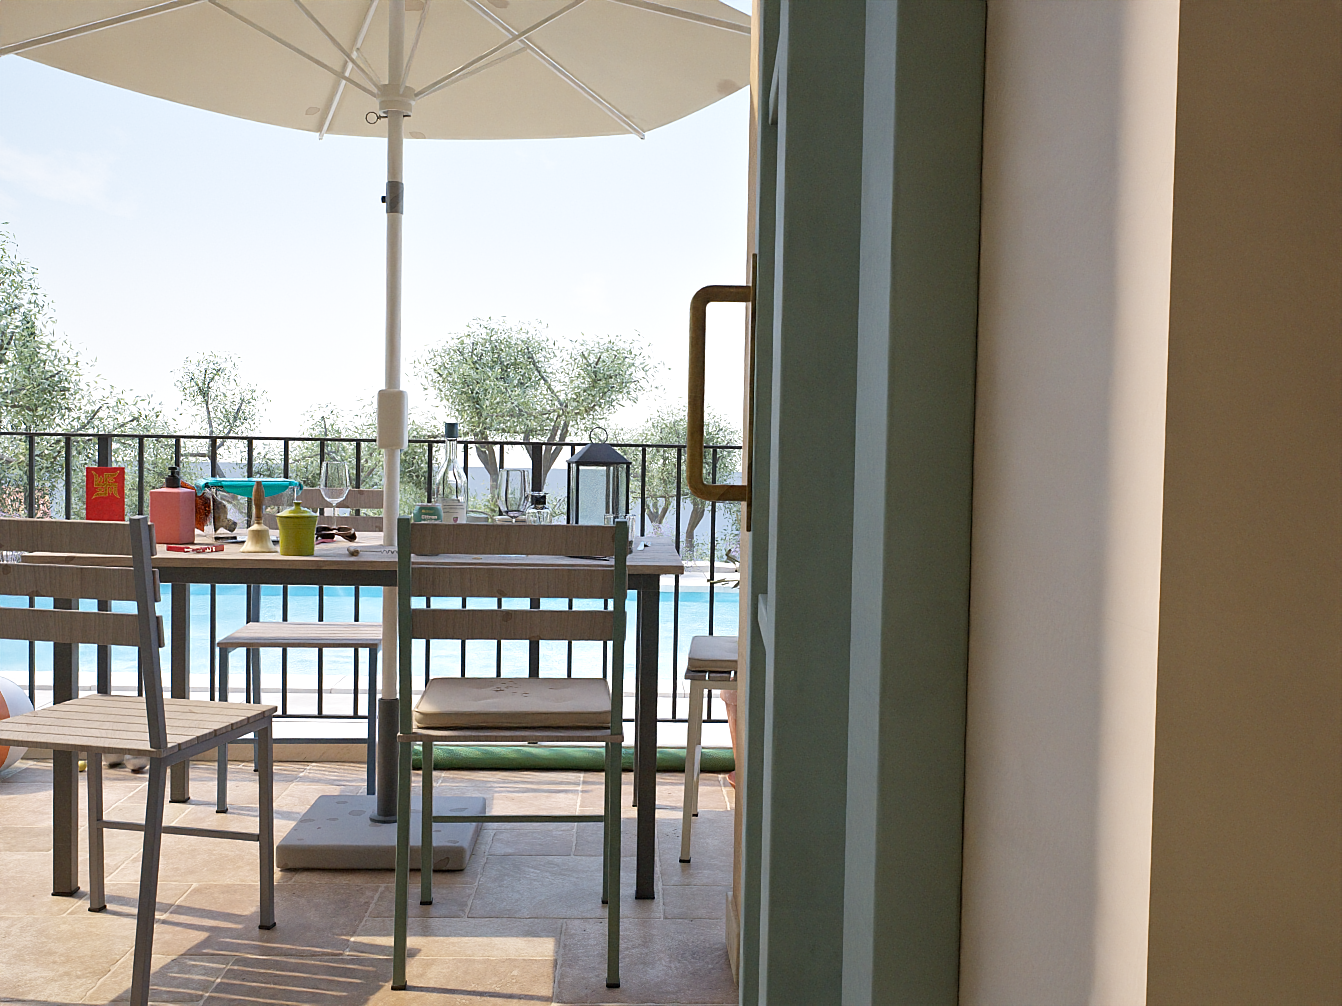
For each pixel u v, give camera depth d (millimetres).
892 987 512
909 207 500
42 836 3219
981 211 503
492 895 2863
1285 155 327
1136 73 352
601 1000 2334
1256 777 333
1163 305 331
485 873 3007
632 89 3617
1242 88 326
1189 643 331
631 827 3391
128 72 3435
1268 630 332
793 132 622
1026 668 437
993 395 482
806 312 625
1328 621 332
